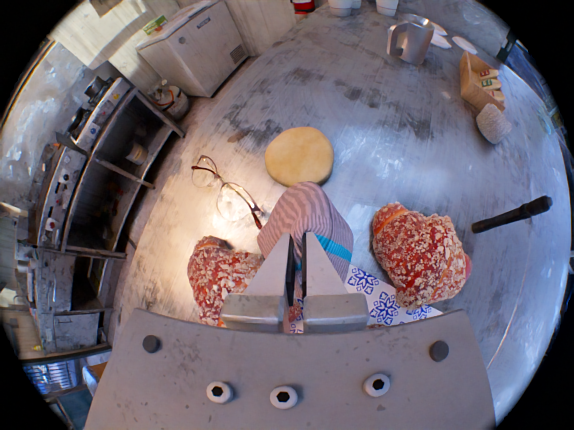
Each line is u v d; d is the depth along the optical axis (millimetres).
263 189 250
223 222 252
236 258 197
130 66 1045
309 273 76
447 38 244
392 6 256
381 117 237
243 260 198
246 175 259
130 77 1120
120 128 1330
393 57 257
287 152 235
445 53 236
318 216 104
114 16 537
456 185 195
